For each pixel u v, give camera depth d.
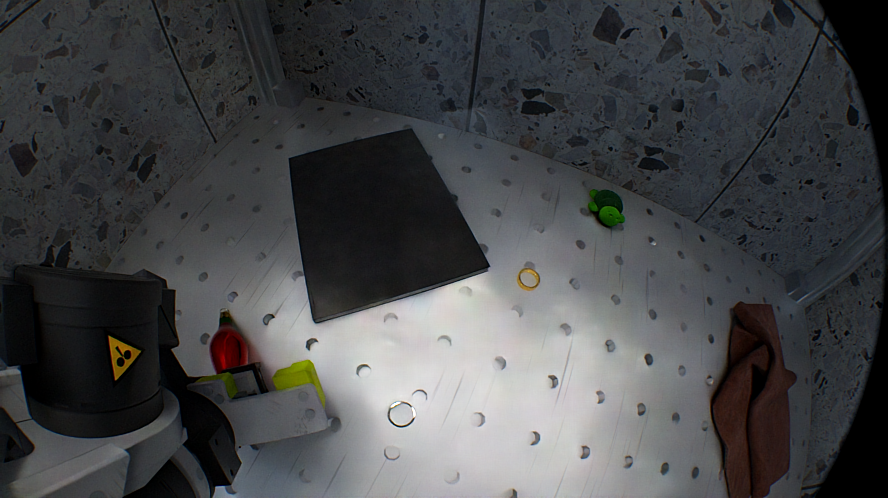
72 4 0.126
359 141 0.394
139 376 0.064
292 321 0.272
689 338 0.239
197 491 0.081
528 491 0.184
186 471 0.081
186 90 0.339
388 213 0.326
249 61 0.410
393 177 0.355
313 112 0.458
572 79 0.286
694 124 0.236
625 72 0.245
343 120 0.440
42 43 0.118
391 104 0.434
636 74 0.239
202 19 0.300
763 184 0.213
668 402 0.207
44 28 0.110
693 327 0.245
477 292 0.285
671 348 0.237
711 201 0.285
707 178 0.269
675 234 0.315
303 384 0.155
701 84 0.198
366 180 0.353
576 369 0.238
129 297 0.063
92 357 0.050
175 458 0.081
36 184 0.178
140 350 0.066
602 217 0.317
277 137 0.426
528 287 0.279
